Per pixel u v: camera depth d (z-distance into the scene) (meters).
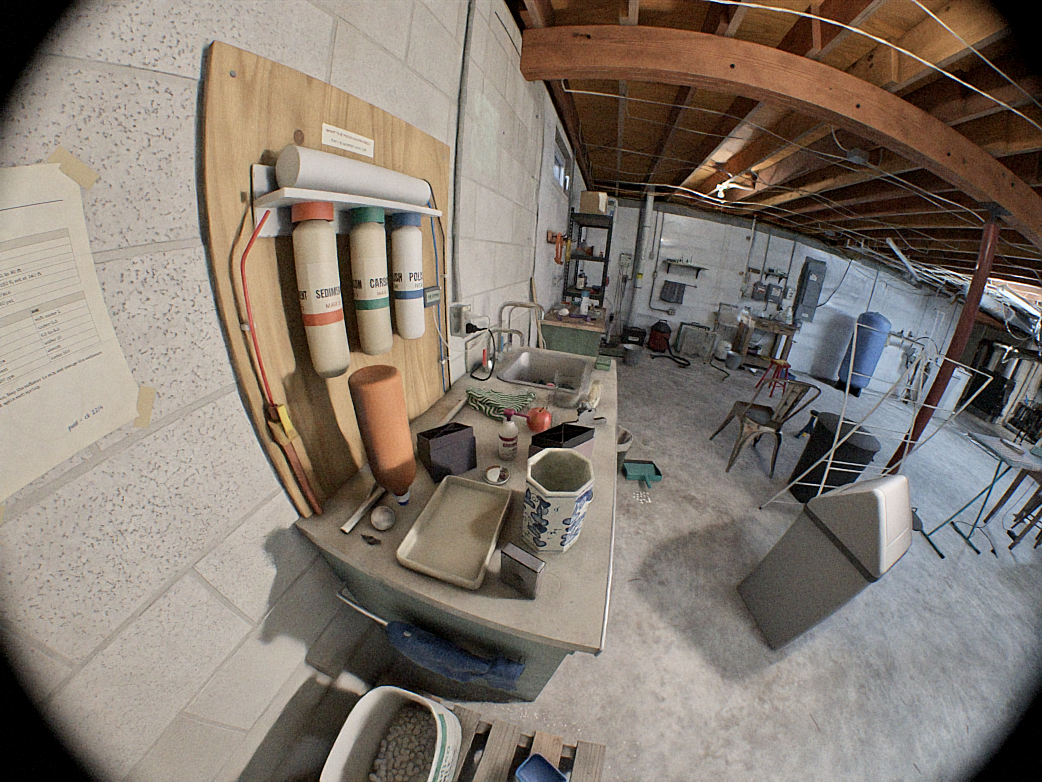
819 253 3.371
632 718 0.612
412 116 0.488
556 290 2.623
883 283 3.082
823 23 0.379
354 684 0.529
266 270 0.300
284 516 0.390
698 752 0.465
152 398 0.186
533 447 0.612
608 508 0.526
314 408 0.428
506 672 0.358
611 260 4.498
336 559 0.440
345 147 0.353
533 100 1.127
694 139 1.988
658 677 0.738
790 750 0.370
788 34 0.555
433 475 0.546
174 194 0.164
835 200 1.846
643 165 2.995
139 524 0.160
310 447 0.426
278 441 0.346
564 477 0.477
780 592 0.796
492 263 1.124
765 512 1.474
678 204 3.928
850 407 2.983
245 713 0.217
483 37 0.592
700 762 0.433
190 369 0.233
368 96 0.365
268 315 0.319
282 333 0.347
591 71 0.855
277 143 0.247
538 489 0.377
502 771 0.419
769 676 0.644
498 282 1.232
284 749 0.256
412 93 0.458
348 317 0.473
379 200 0.377
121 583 0.121
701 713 0.587
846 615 0.761
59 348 0.084
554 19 0.842
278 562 0.369
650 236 4.164
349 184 0.329
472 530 0.458
